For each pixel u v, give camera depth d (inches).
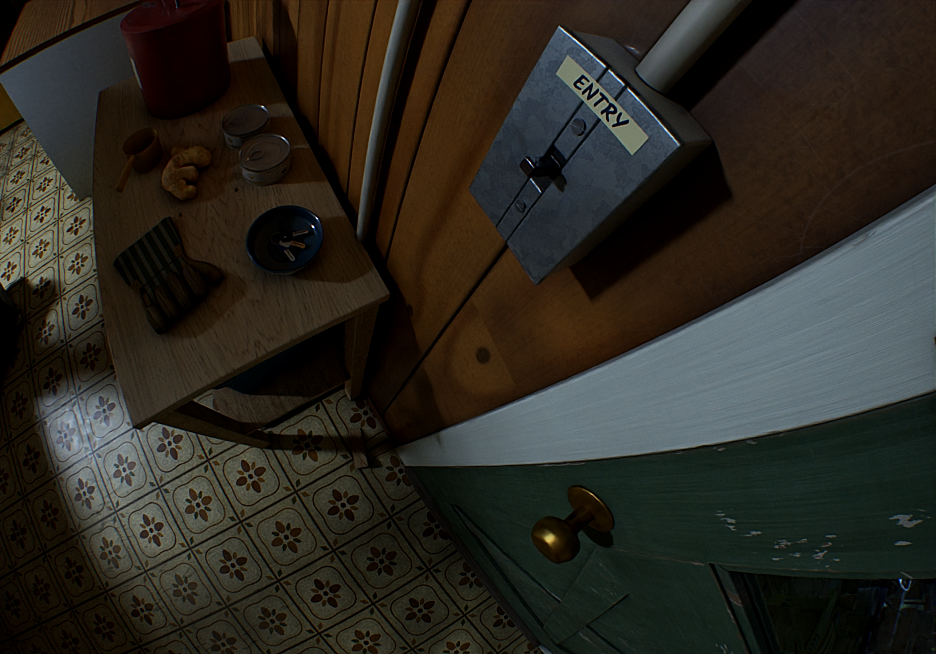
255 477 40.43
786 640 23.51
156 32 11.62
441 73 9.71
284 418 44.23
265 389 32.40
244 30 29.35
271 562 37.38
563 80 5.14
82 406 32.73
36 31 14.90
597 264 8.75
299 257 18.42
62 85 22.07
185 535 34.13
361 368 34.23
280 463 42.21
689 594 10.86
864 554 4.53
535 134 6.26
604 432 10.39
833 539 5.30
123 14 21.75
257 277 17.69
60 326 33.68
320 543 40.53
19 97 17.32
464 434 20.78
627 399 9.03
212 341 15.88
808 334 4.55
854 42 2.22
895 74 1.98
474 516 34.70
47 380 30.75
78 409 32.31
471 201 11.67
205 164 17.84
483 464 20.58
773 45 3.25
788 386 5.17
